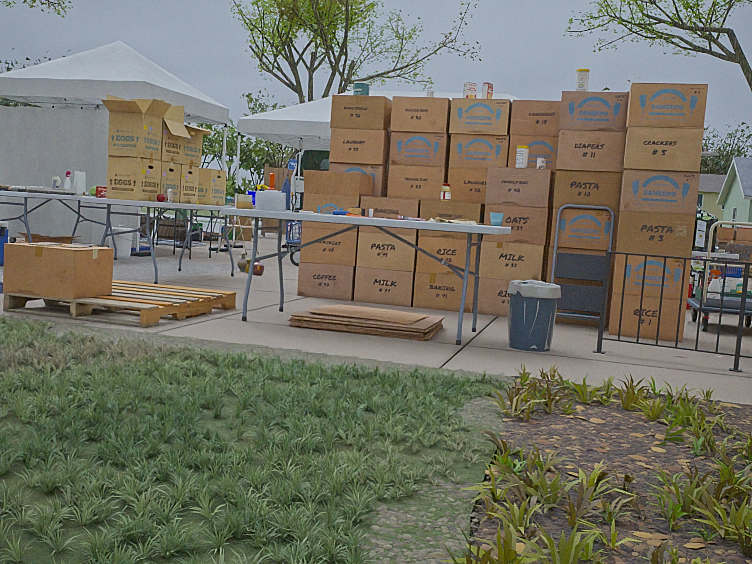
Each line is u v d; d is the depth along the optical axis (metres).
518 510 1.985
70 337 4.040
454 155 6.956
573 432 2.914
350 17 29.019
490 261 6.491
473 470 2.417
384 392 3.392
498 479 2.281
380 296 6.765
